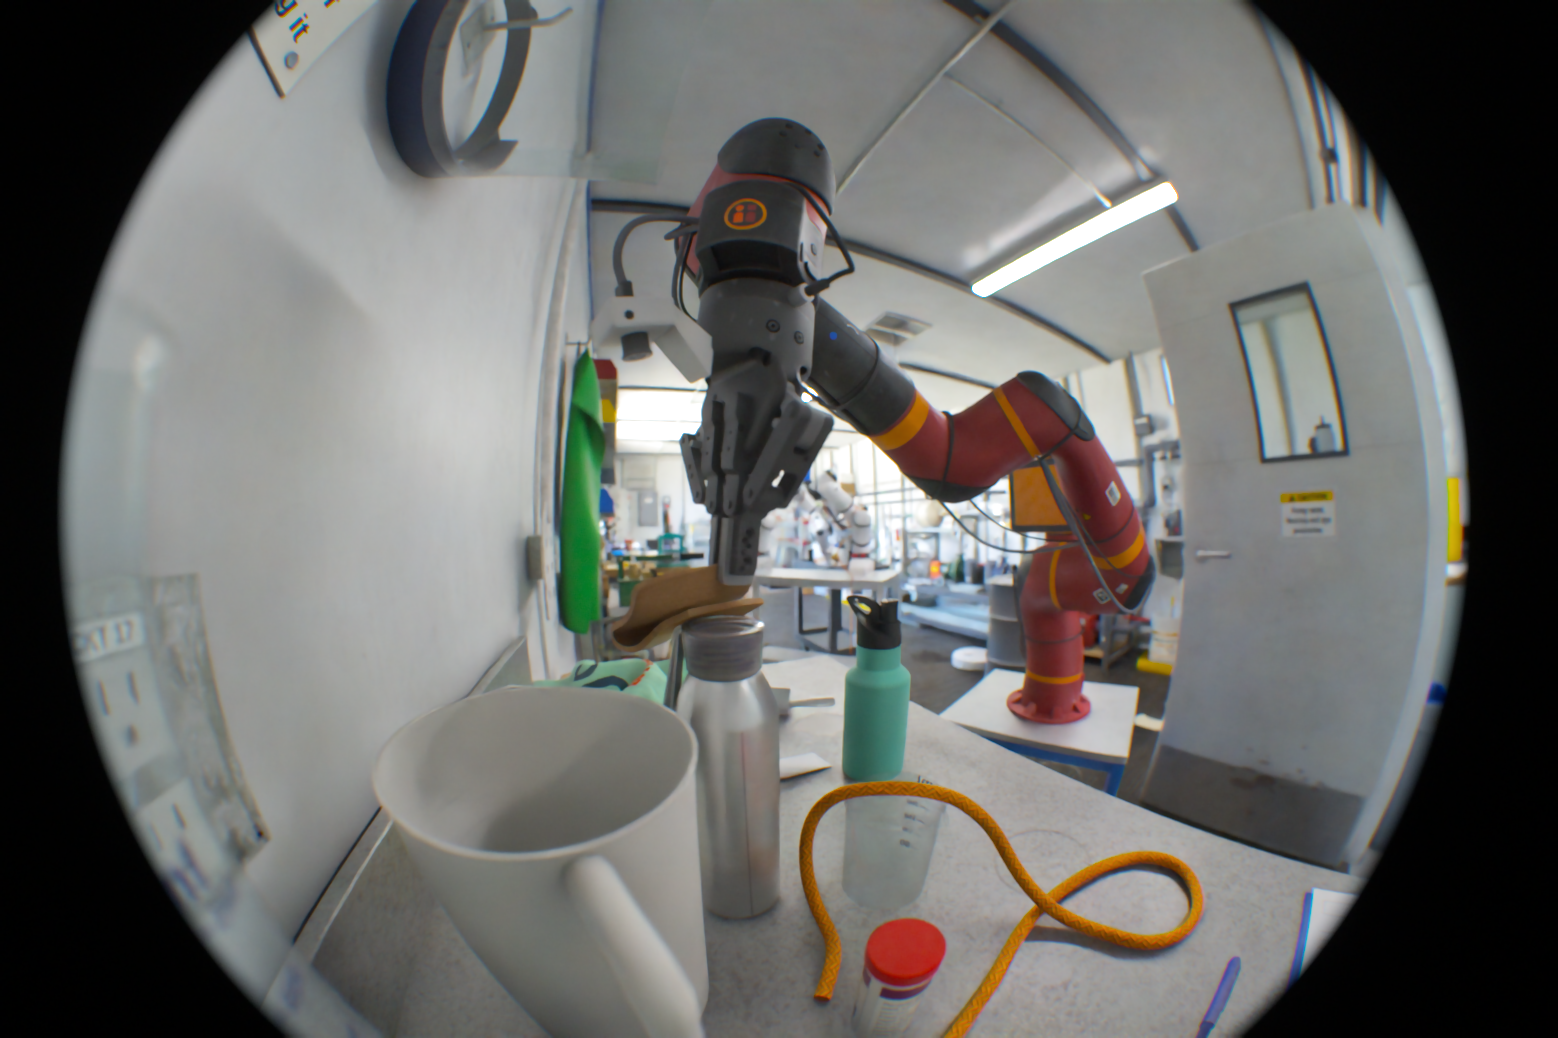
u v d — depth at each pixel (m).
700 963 0.127
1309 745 0.335
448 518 0.399
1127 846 0.183
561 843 0.189
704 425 0.247
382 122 0.117
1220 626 0.772
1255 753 0.525
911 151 1.044
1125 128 0.615
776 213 0.186
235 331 0.072
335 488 0.183
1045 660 0.709
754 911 0.206
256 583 0.102
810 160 0.216
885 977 0.096
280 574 0.123
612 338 0.195
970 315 2.271
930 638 3.698
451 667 0.367
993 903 0.184
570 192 0.880
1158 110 0.468
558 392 1.231
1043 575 0.660
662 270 1.858
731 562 0.231
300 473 0.144
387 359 0.237
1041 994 0.092
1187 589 0.915
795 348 0.221
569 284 1.191
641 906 0.098
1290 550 0.542
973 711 0.790
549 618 0.737
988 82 0.665
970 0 0.387
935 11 0.464
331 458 0.176
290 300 0.107
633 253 1.679
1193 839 0.147
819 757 0.447
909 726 0.507
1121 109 0.550
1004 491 3.756
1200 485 0.874
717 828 0.207
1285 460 0.553
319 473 0.164
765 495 0.215
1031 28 0.417
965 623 3.594
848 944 0.176
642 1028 0.086
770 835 0.218
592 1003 0.078
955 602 4.411
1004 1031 0.076
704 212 0.197
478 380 0.479
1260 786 0.459
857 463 6.613
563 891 0.081
